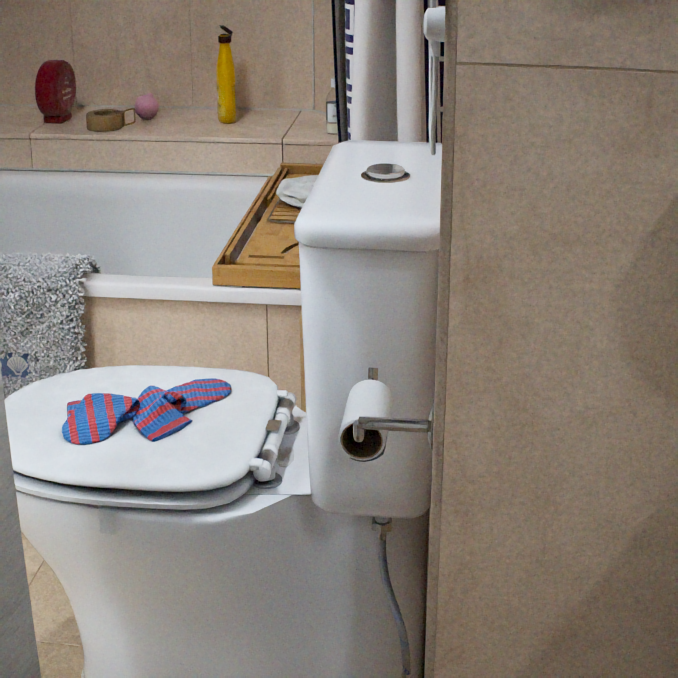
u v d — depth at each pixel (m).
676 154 0.989
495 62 0.978
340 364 1.506
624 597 1.155
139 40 3.095
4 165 2.966
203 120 3.025
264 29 3.049
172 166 2.918
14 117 3.079
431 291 1.458
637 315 1.046
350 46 2.080
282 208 2.581
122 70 3.131
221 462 1.650
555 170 1.006
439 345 1.080
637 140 0.988
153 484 1.608
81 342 2.304
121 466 1.641
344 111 2.201
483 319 1.064
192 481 1.611
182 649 1.781
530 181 1.012
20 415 1.776
